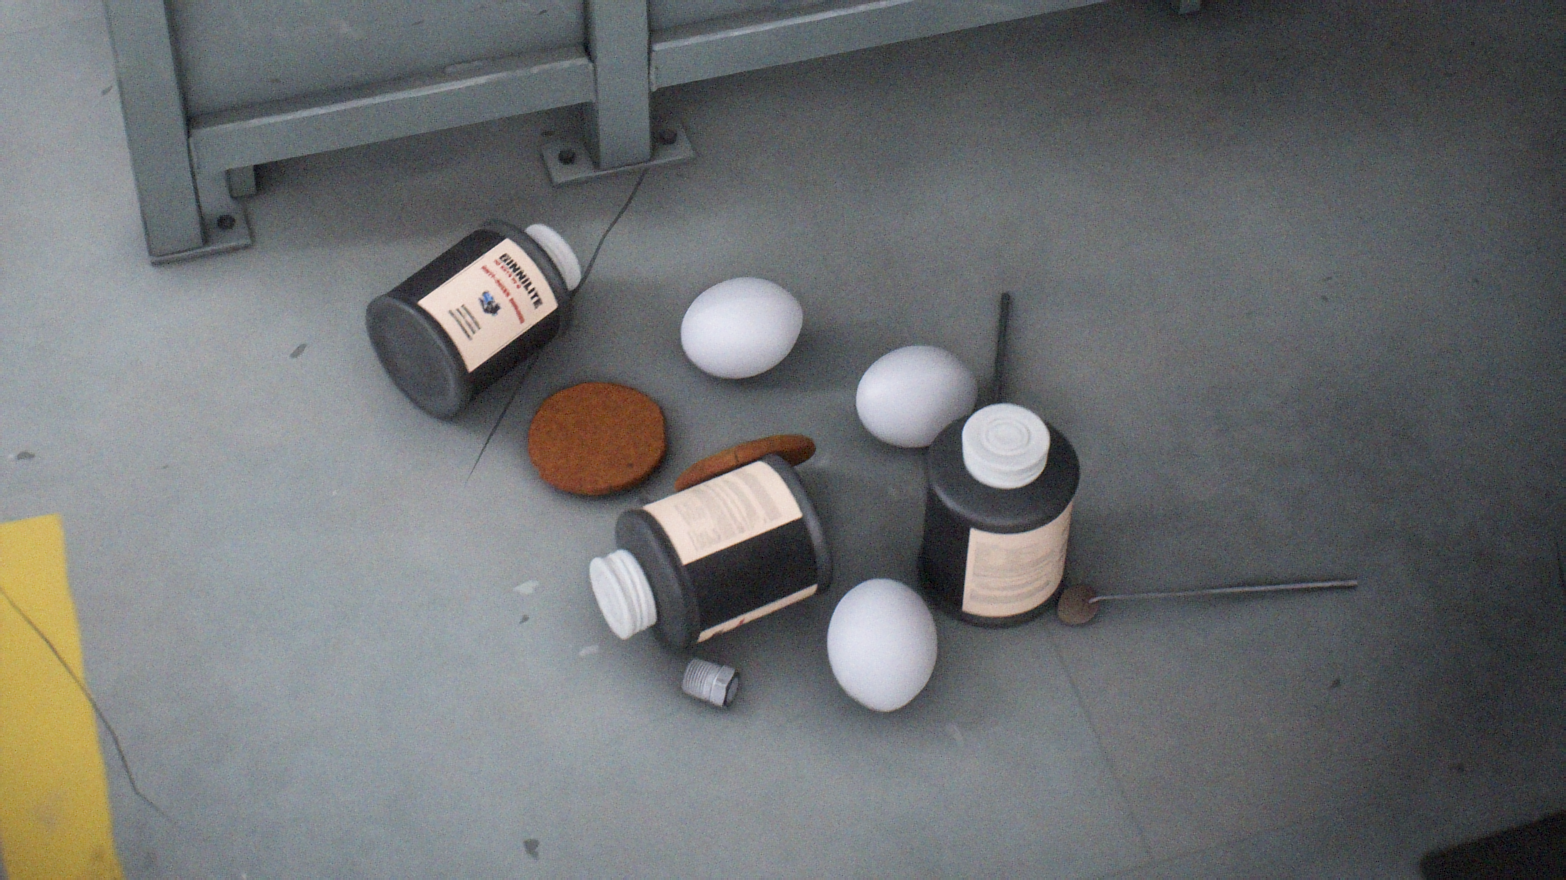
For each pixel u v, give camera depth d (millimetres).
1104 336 1909
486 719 1685
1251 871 1592
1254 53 2118
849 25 2002
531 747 1669
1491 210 1990
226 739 1674
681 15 1978
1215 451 1831
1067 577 1757
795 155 2045
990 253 1969
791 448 1751
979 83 2099
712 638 1728
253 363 1902
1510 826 1606
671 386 1883
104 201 2019
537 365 1898
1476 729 1659
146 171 1916
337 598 1754
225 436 1854
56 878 1599
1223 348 1898
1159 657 1709
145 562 1776
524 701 1694
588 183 2027
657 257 1972
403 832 1625
